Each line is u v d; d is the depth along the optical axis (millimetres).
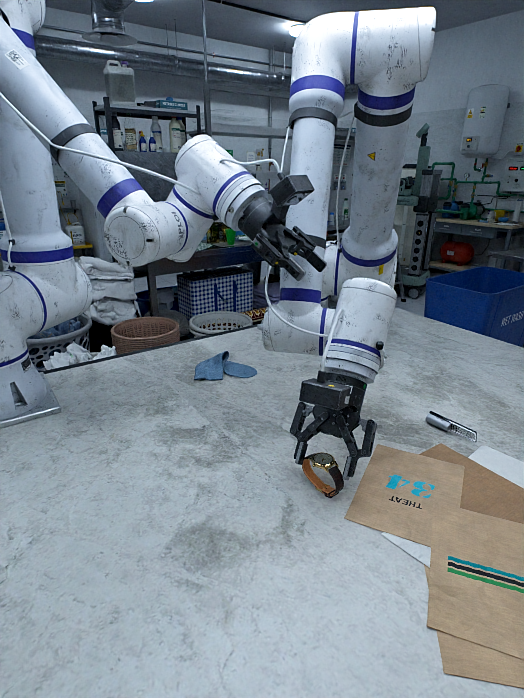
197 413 977
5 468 795
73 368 1192
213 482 763
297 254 824
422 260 4854
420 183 4709
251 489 747
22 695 454
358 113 949
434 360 1255
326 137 862
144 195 756
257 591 567
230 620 531
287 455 836
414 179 4845
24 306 941
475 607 545
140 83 5657
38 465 804
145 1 4476
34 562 607
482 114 5020
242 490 745
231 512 697
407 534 653
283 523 676
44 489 744
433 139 6003
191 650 498
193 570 596
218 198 786
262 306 3824
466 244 5661
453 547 628
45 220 986
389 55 822
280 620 531
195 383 1113
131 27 5399
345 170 4398
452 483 757
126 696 454
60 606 546
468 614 537
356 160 1036
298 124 871
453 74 5604
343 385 679
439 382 1126
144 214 708
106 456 830
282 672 476
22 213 958
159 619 531
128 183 743
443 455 837
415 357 1274
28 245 969
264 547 633
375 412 986
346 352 720
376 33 810
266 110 6838
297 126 874
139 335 2862
